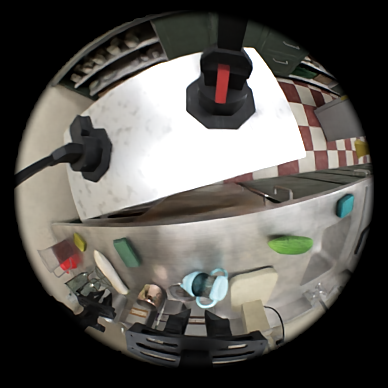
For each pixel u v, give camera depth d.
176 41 0.471
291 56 0.460
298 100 0.934
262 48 0.486
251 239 0.322
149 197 0.373
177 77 0.301
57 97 0.413
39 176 0.397
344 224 0.305
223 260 0.341
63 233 0.432
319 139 0.979
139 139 0.347
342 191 0.258
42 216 0.396
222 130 0.320
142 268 0.382
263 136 0.310
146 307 0.322
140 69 0.772
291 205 0.294
